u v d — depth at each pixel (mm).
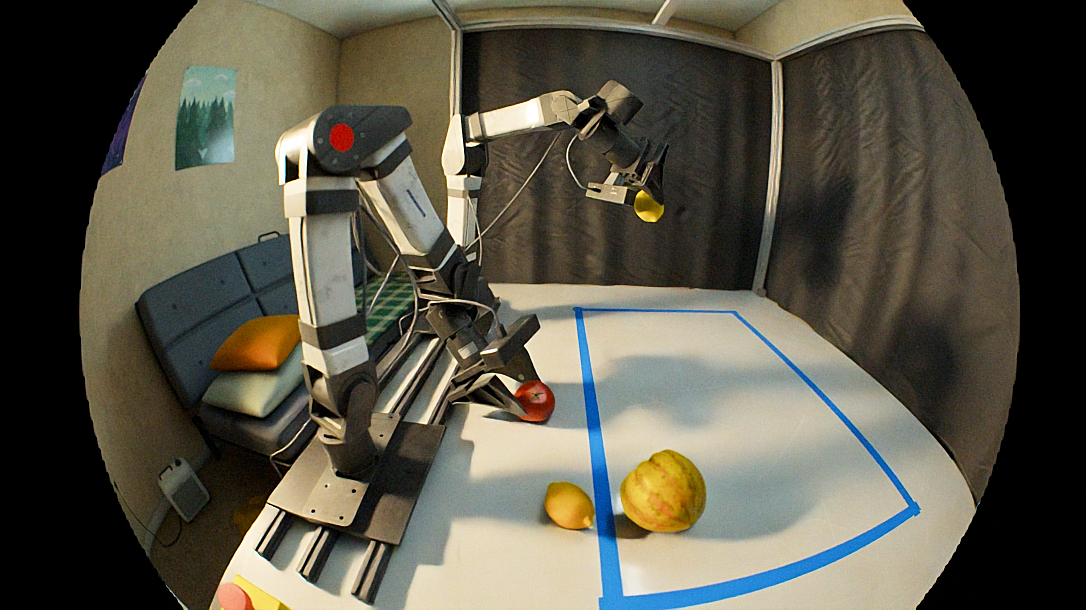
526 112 546
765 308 974
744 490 355
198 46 545
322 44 1577
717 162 971
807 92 705
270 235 1564
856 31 372
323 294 277
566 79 893
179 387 736
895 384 480
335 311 293
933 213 353
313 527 284
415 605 227
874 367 562
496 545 304
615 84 474
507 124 572
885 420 420
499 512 346
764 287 1109
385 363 652
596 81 891
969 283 265
